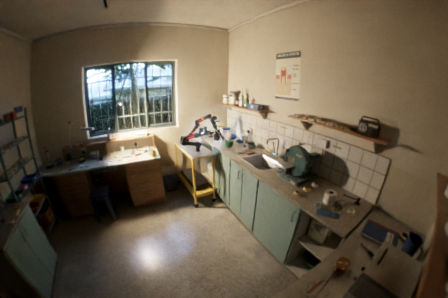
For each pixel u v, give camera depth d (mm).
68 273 1191
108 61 2227
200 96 3163
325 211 1259
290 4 1646
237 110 3193
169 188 3096
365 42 1108
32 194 1548
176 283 1470
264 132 2602
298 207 1399
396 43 856
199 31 2752
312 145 1880
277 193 1618
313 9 1455
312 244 1411
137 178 2451
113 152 2659
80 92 2145
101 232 1959
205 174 3580
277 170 1989
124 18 1923
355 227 1084
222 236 2175
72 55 1877
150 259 1718
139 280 1423
